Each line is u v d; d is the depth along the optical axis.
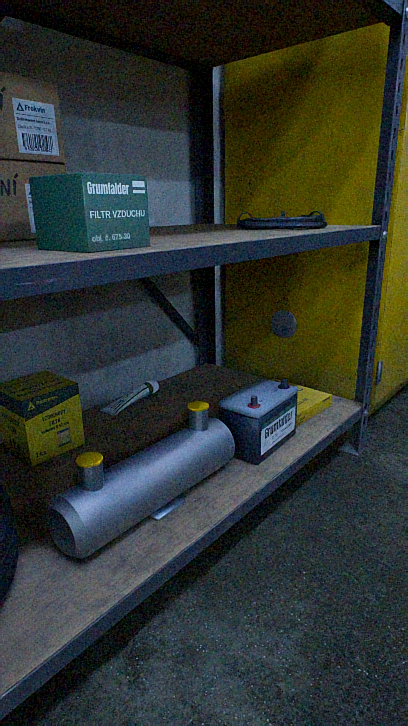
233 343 1.416
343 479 0.990
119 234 0.491
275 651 0.611
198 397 1.127
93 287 1.048
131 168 1.063
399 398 1.396
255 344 1.362
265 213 1.227
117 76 0.988
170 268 0.499
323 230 0.791
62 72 0.894
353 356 1.168
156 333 1.231
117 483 0.631
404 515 0.872
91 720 0.533
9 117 0.631
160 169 1.129
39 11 0.778
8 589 0.566
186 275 1.275
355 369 1.174
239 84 1.179
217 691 0.562
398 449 1.107
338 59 1.010
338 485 0.970
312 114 1.078
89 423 1.001
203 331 1.341
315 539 0.814
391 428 1.211
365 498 0.925
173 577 0.737
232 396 0.858
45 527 0.676
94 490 0.609
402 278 1.142
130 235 0.503
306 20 0.838
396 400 1.382
